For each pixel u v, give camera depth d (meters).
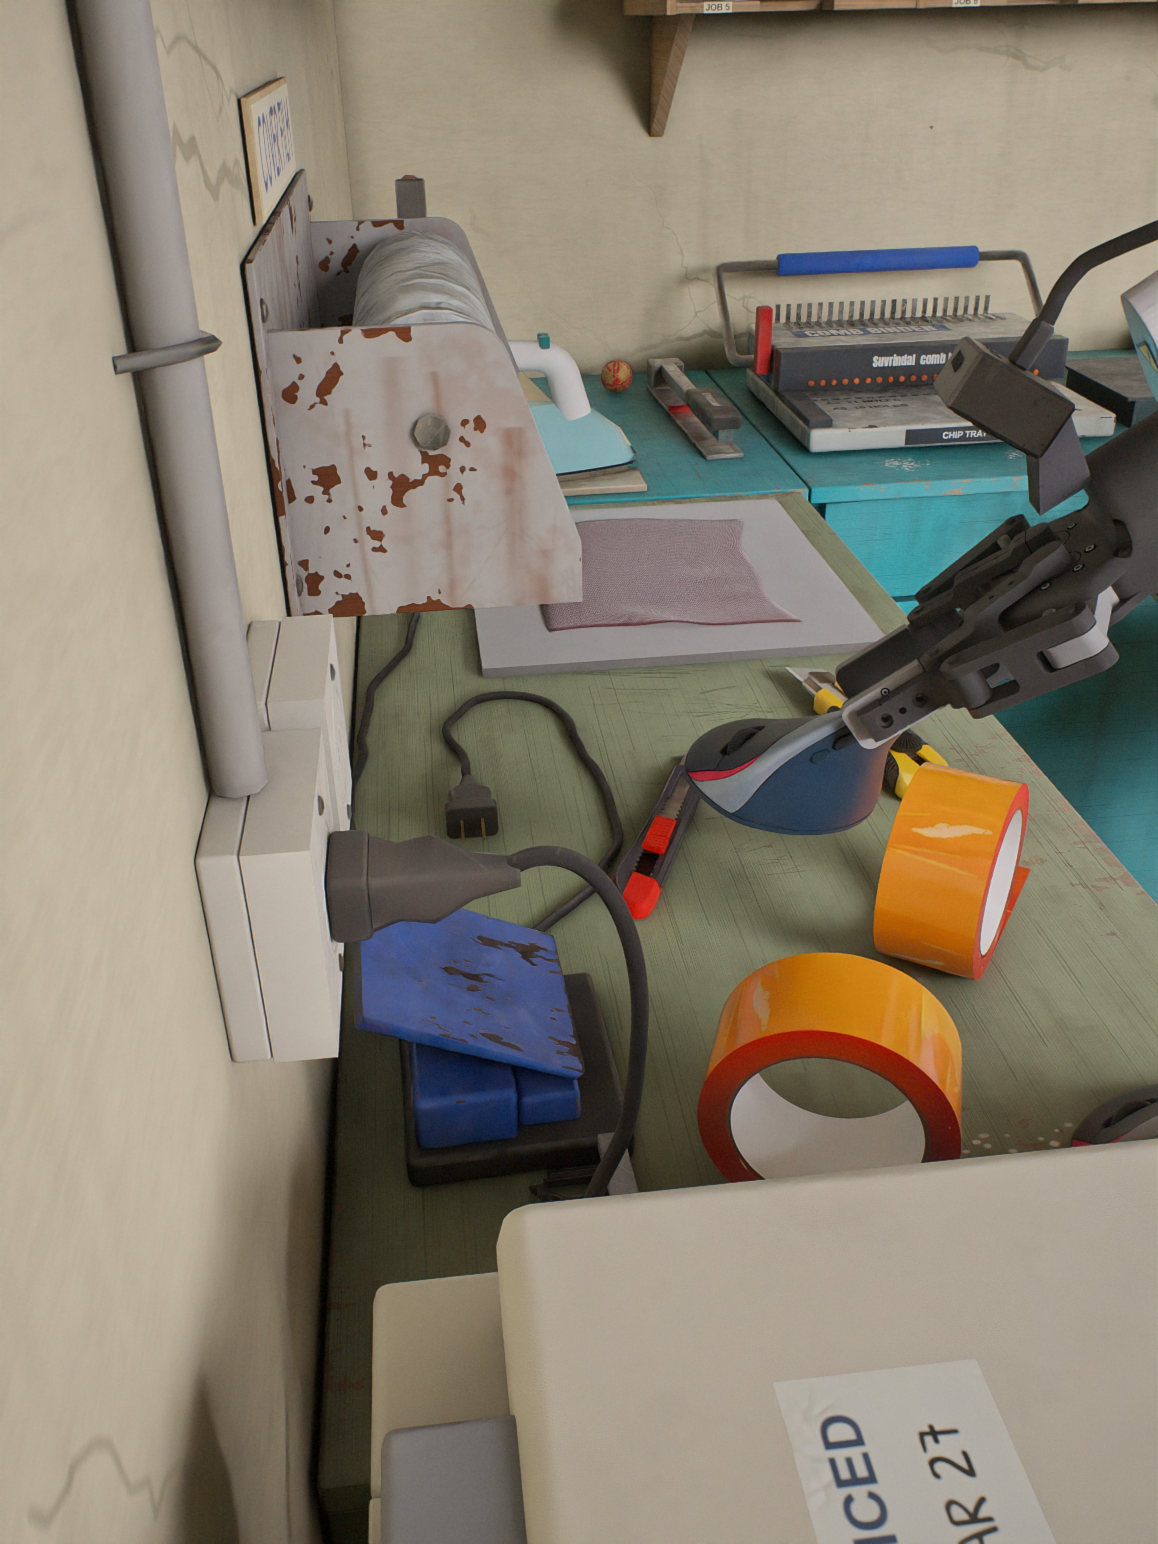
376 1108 0.627
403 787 0.888
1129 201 1.860
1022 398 0.490
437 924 0.626
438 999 0.575
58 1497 0.205
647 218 1.798
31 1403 0.196
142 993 0.282
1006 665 0.499
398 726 0.964
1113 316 1.936
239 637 0.352
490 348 0.575
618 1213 0.293
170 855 0.321
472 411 0.587
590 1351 0.263
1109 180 1.843
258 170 0.588
